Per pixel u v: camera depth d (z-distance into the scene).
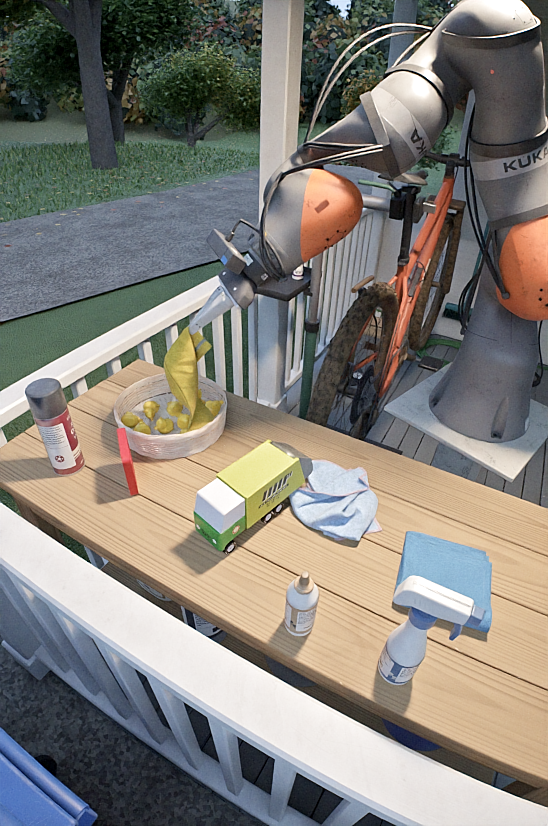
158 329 1.348
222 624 0.678
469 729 0.549
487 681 0.600
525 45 0.554
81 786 1.085
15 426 2.266
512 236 0.746
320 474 0.892
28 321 3.241
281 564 0.748
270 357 2.171
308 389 1.924
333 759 0.480
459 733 0.545
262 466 0.767
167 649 0.576
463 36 0.584
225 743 0.690
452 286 3.097
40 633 1.071
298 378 2.584
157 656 0.568
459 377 0.985
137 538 0.774
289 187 0.721
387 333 1.618
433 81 0.636
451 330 3.267
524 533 0.818
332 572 0.740
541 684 0.595
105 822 1.019
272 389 2.278
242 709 0.522
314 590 0.601
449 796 0.447
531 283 0.756
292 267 0.776
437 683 0.599
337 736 0.501
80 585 0.642
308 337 1.770
